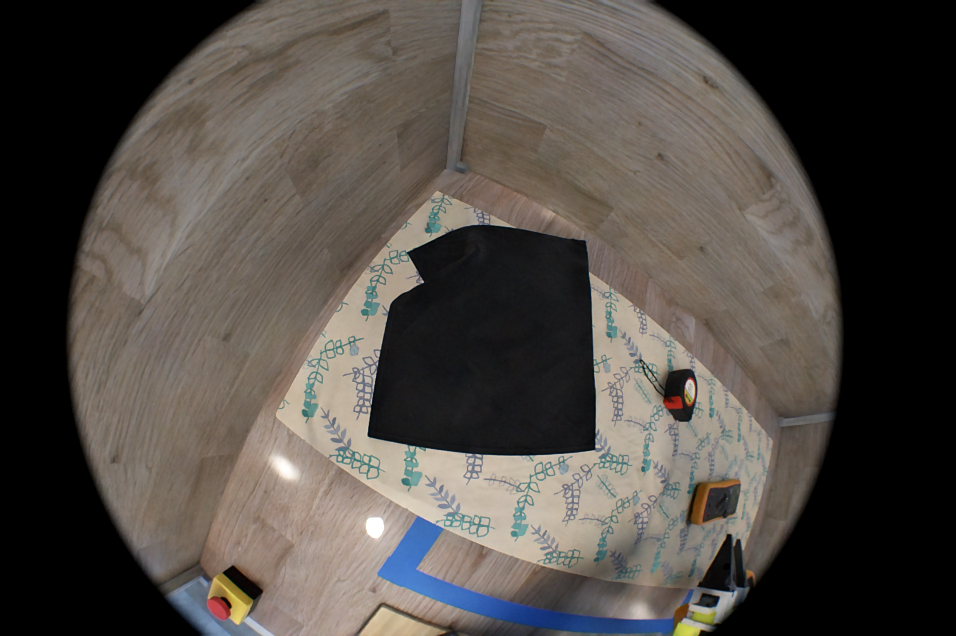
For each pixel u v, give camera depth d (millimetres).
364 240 367
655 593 254
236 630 541
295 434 309
